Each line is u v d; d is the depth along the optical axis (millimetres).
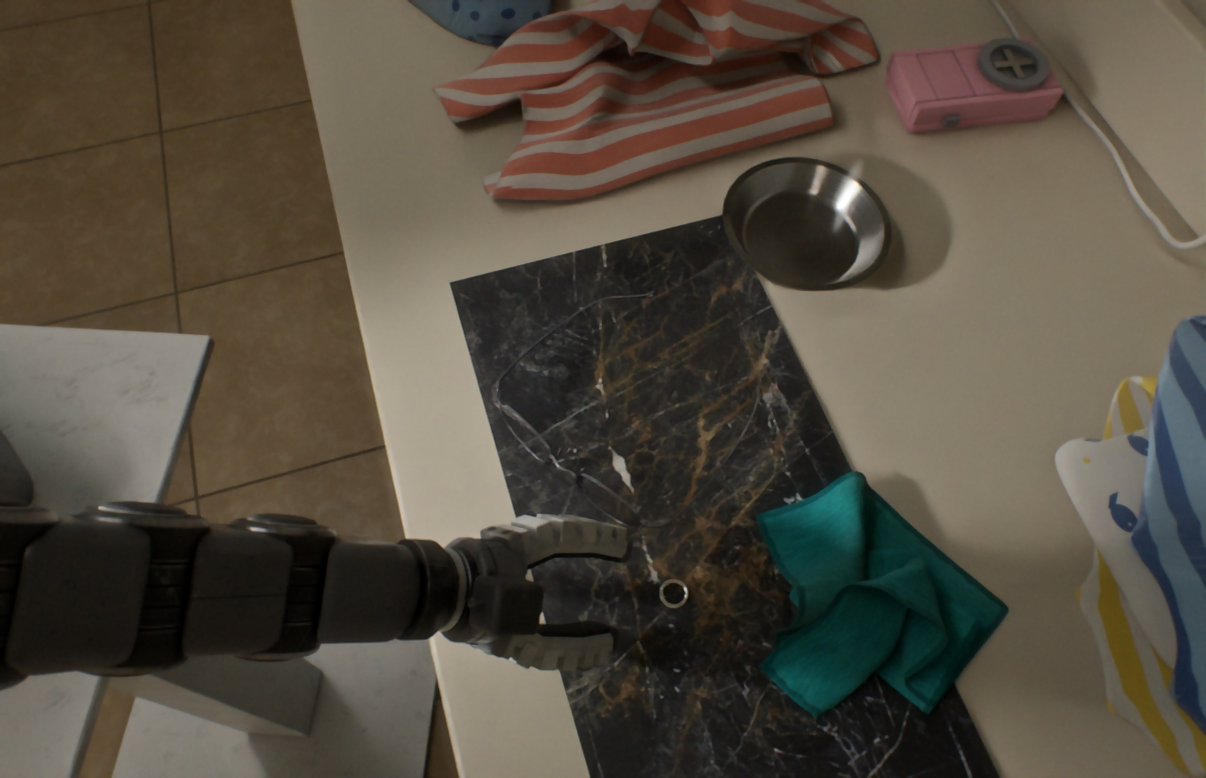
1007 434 565
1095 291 623
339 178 658
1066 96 712
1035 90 676
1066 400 579
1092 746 474
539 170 631
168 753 1284
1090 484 488
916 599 472
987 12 768
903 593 470
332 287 1710
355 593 351
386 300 605
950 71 684
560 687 484
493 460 549
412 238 632
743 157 677
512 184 629
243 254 1745
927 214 653
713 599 507
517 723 474
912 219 651
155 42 2037
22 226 1767
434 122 688
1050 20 732
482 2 736
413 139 678
